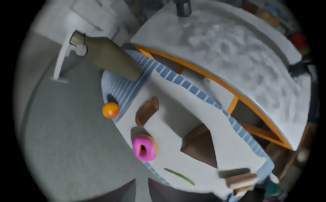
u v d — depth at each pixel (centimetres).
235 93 16.2
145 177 25.8
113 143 30.8
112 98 32.2
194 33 18.2
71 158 10.8
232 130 15.6
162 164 20.9
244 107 76.5
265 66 10.3
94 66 80.5
